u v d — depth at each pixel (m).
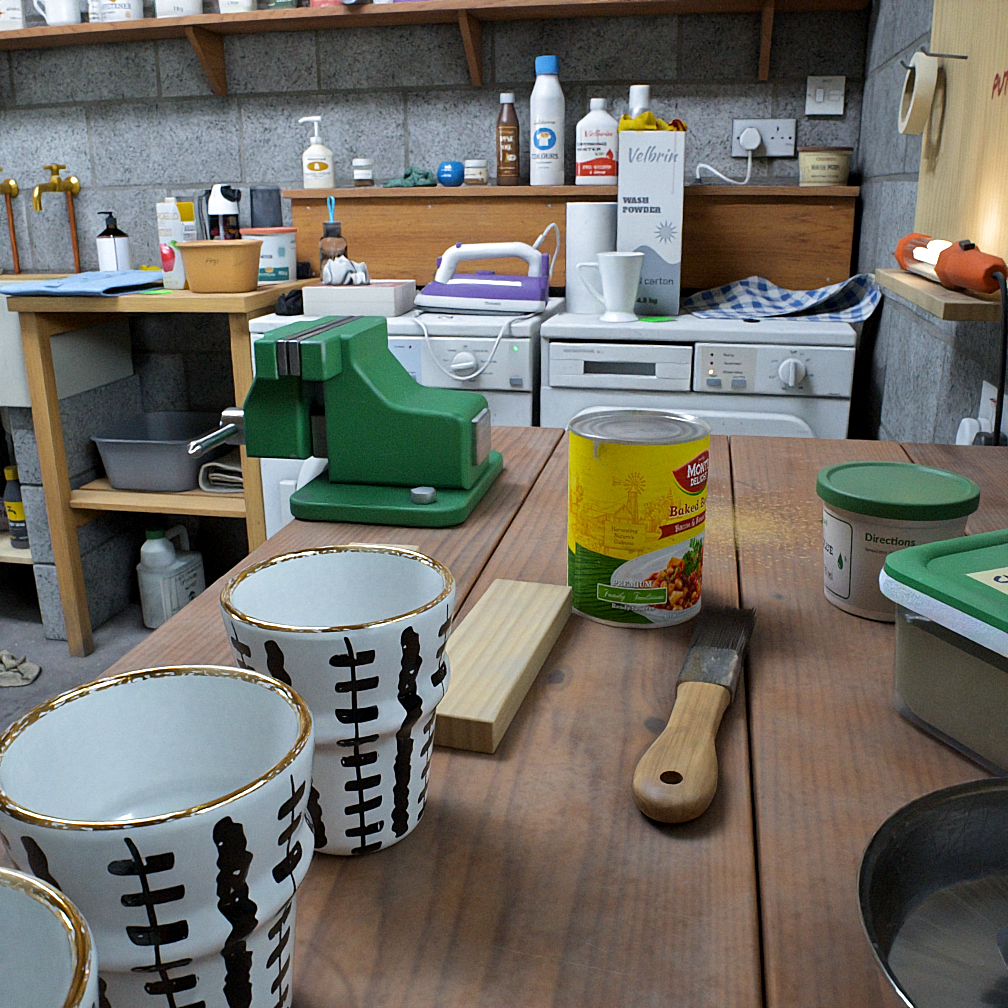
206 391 2.800
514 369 1.961
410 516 0.681
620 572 0.517
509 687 0.431
